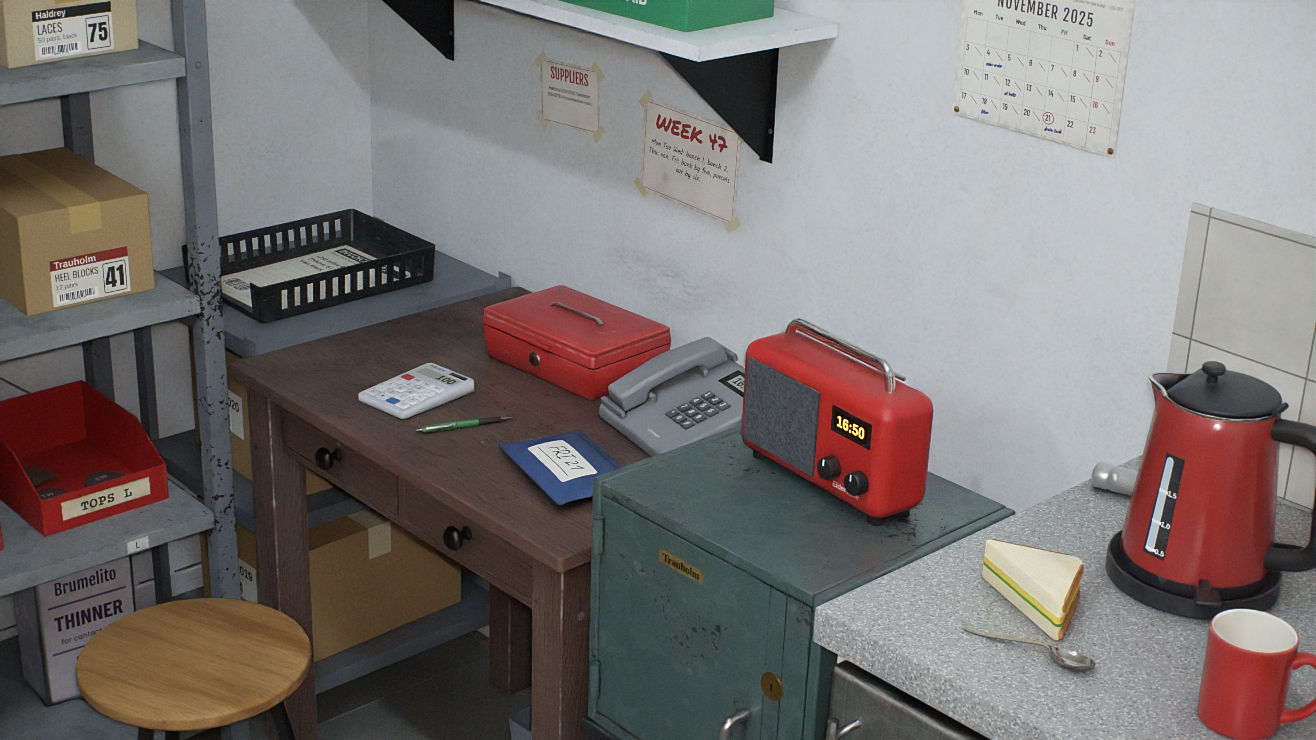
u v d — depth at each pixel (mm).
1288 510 2101
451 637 3317
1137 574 1901
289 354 2815
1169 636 1831
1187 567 1859
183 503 2887
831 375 2128
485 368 2791
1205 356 2159
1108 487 2121
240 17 3130
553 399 2692
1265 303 2082
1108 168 2208
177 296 2720
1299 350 2064
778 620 2019
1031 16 2234
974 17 2299
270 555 2870
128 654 2531
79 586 2940
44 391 3002
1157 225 2176
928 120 2398
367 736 3186
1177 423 1839
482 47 3075
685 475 2223
